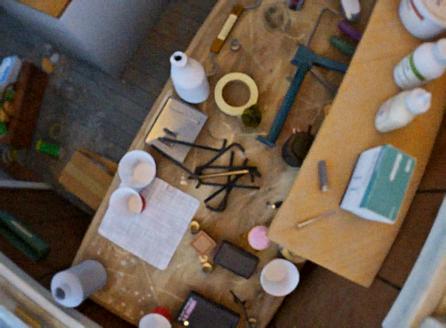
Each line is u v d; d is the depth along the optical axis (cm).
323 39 93.2
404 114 43.4
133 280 88.2
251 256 84.5
